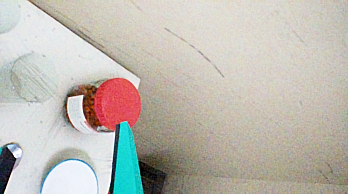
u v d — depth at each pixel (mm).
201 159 1424
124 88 627
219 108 907
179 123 1083
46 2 640
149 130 1219
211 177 1679
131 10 604
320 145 986
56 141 645
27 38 620
